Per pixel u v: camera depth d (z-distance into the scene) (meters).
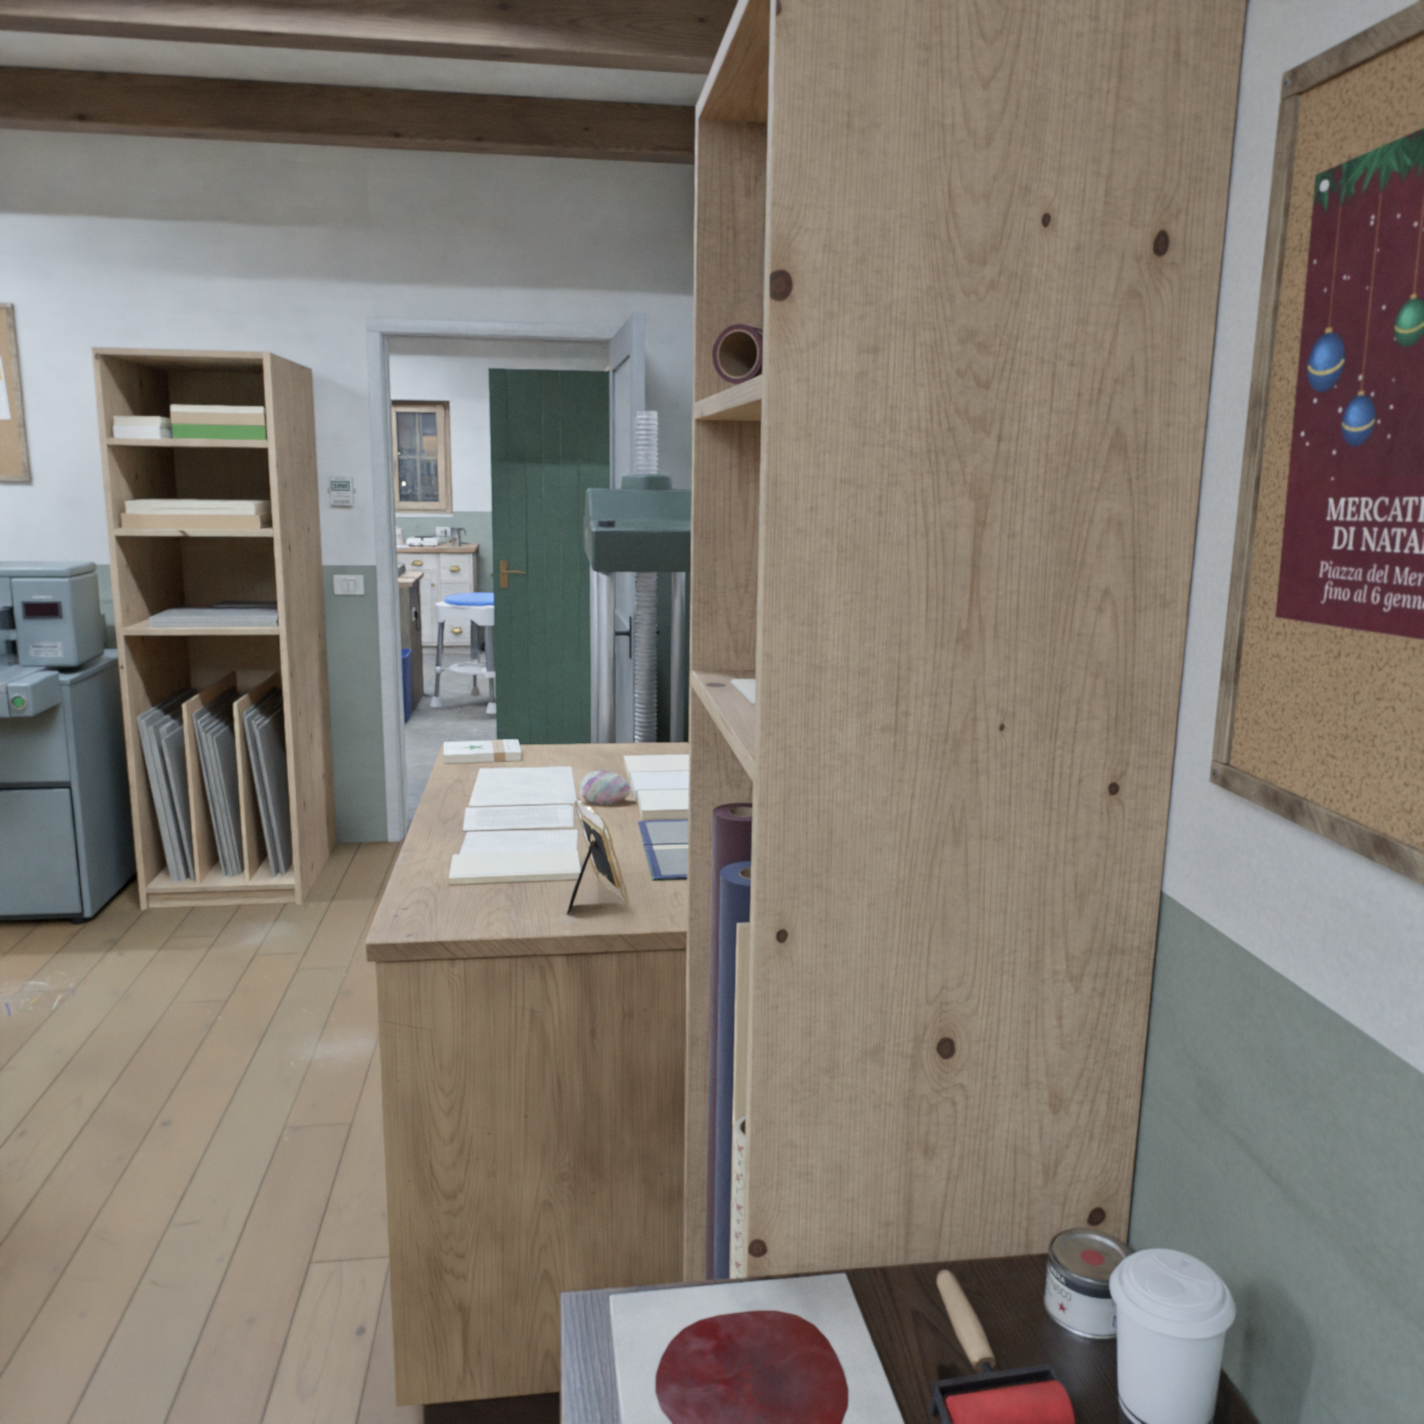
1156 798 1.169
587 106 3.940
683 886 1.983
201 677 4.772
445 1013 1.781
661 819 2.356
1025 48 1.008
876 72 0.995
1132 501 1.103
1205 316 1.077
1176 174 1.047
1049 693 1.131
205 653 4.755
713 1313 1.131
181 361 4.094
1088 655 1.129
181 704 4.542
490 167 4.549
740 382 1.187
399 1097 1.798
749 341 1.230
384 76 3.736
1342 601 0.899
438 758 2.813
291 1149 2.769
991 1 0.996
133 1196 2.583
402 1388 1.900
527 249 4.628
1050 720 1.137
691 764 1.655
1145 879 1.186
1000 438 1.074
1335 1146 0.935
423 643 9.880
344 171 4.481
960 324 1.048
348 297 4.573
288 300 4.546
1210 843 1.108
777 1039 1.165
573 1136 1.852
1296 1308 0.987
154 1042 3.265
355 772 4.950
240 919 4.147
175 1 2.892
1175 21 1.021
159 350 3.858
